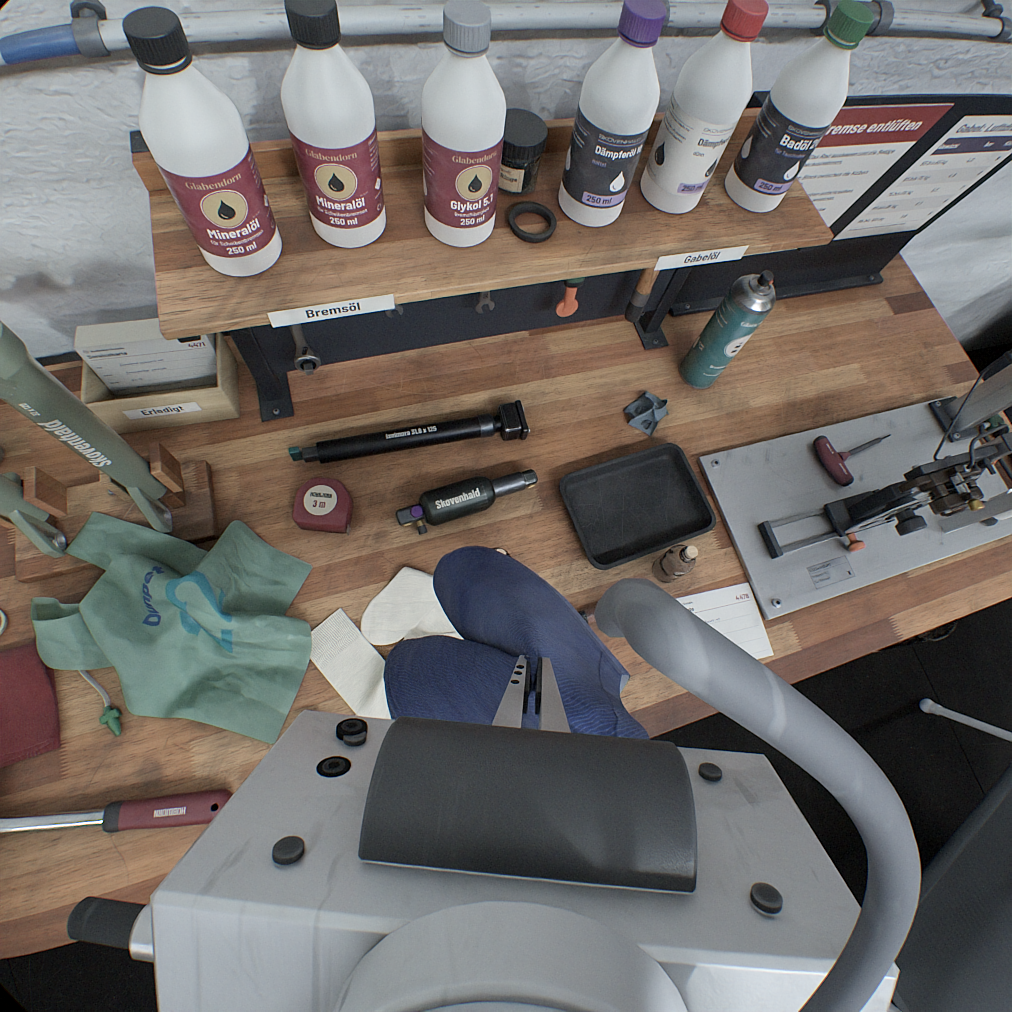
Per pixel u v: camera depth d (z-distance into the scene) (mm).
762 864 118
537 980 81
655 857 110
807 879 115
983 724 1500
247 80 537
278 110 576
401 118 625
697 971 96
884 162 743
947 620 841
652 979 90
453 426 804
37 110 504
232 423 792
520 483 784
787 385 963
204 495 729
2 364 414
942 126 700
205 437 778
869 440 931
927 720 1648
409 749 121
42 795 601
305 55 373
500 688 278
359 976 92
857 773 50
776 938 100
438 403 851
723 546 832
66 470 734
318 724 155
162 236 453
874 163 739
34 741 609
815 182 747
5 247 652
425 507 742
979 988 1180
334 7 330
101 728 633
